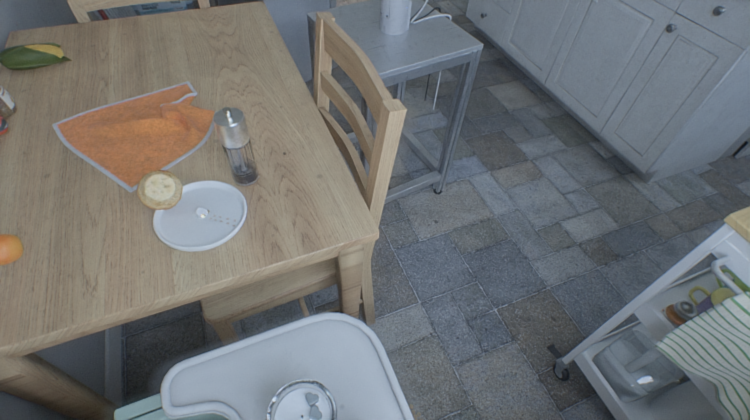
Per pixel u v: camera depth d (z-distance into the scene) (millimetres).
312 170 886
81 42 1173
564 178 1975
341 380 629
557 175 1986
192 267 717
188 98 1006
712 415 969
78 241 739
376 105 786
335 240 769
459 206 1824
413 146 1881
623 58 1821
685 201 1915
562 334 1456
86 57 1125
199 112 981
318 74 1028
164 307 761
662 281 885
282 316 1446
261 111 1010
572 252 1691
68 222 765
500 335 1441
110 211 787
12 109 942
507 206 1838
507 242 1708
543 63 2283
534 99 2393
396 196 1682
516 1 2341
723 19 1431
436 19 1399
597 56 1942
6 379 710
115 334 1331
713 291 933
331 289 1525
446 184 1908
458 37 1324
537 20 2232
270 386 618
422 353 1386
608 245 1724
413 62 1211
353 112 922
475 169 1984
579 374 1367
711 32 1478
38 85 1032
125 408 594
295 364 641
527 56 2386
